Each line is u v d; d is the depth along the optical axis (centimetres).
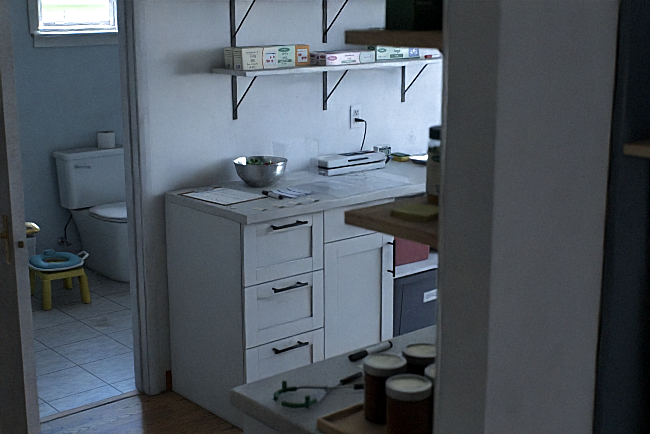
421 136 518.6
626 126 160.6
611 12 156.6
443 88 148.8
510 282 151.3
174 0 408.1
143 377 434.4
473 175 147.6
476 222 148.5
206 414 413.4
